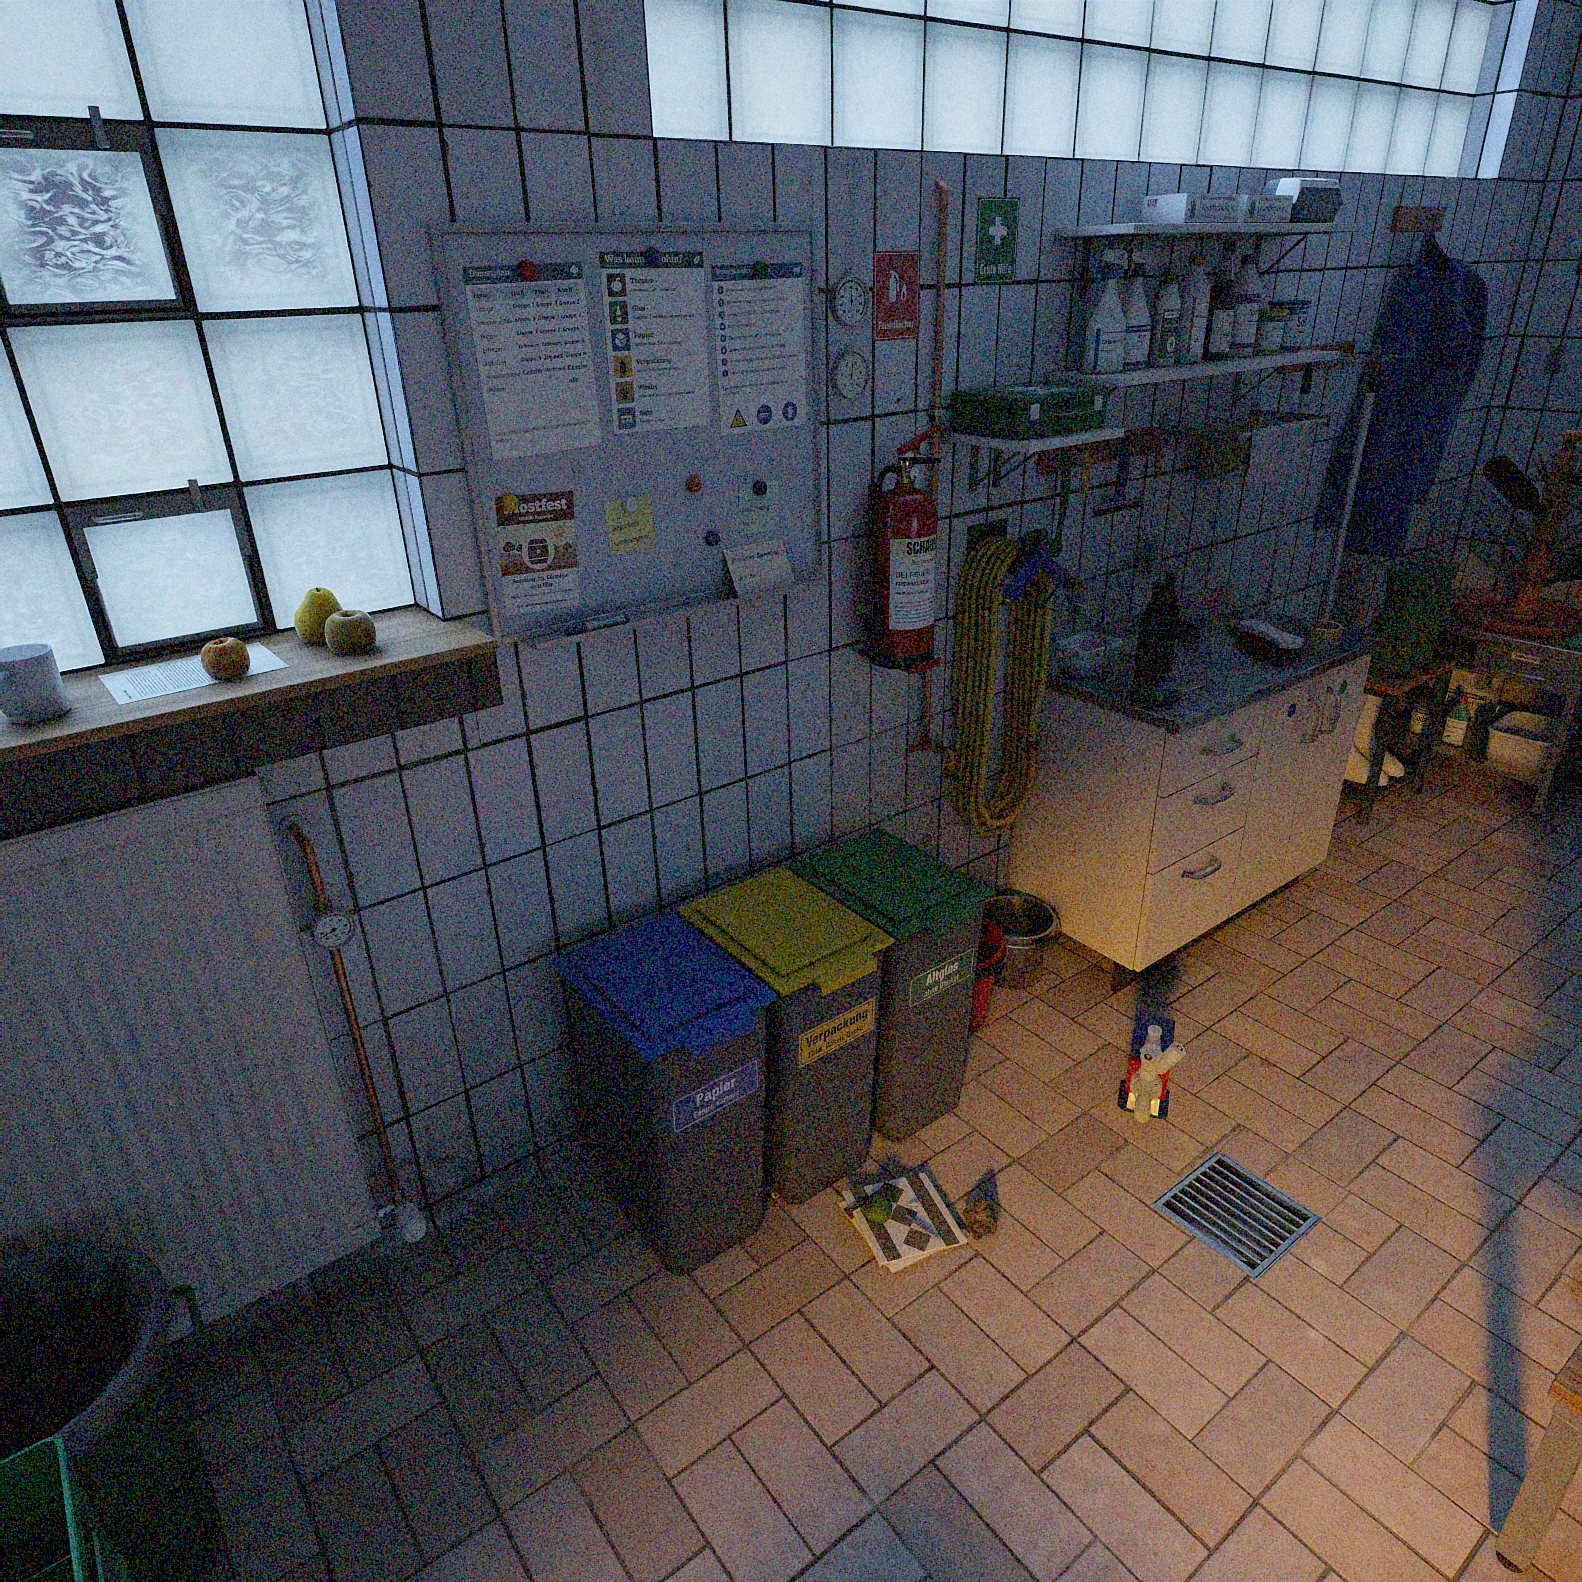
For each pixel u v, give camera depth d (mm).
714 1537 1716
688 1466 1822
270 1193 1899
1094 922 2934
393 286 1642
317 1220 1978
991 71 2330
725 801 2405
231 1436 1889
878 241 2148
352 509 1837
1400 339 3318
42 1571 1190
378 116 1554
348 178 1630
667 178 1844
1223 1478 1778
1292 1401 1894
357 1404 1936
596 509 1959
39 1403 1686
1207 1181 2352
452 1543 1719
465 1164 2305
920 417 2371
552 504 1904
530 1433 1879
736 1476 1802
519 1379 1974
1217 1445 1828
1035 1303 2089
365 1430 1892
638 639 2123
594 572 2000
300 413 1740
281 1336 2066
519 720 2023
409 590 1943
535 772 2084
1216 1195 2388
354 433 1799
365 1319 2094
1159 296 2557
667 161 1834
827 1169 2330
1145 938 2818
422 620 1876
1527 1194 2297
